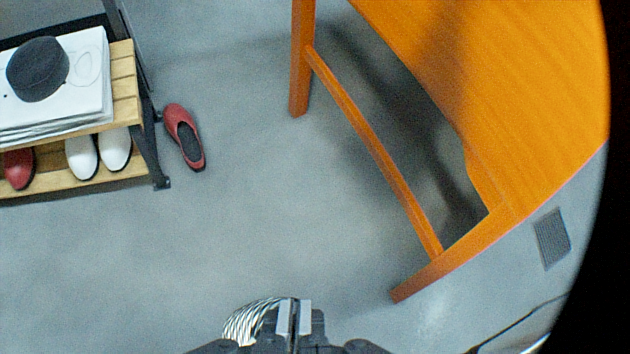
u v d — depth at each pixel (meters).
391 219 1.134
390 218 1.137
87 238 1.362
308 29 1.110
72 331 1.171
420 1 0.538
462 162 1.154
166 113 1.482
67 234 1.387
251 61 1.648
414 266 1.020
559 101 0.297
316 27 1.676
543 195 0.348
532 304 0.760
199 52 1.741
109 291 1.233
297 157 1.357
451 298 0.912
